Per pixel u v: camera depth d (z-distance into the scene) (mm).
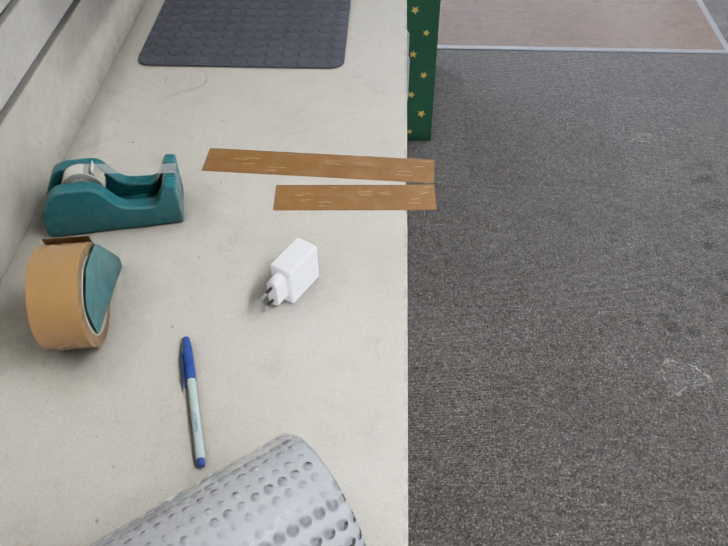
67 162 852
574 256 2045
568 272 2003
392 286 808
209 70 1111
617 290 1958
